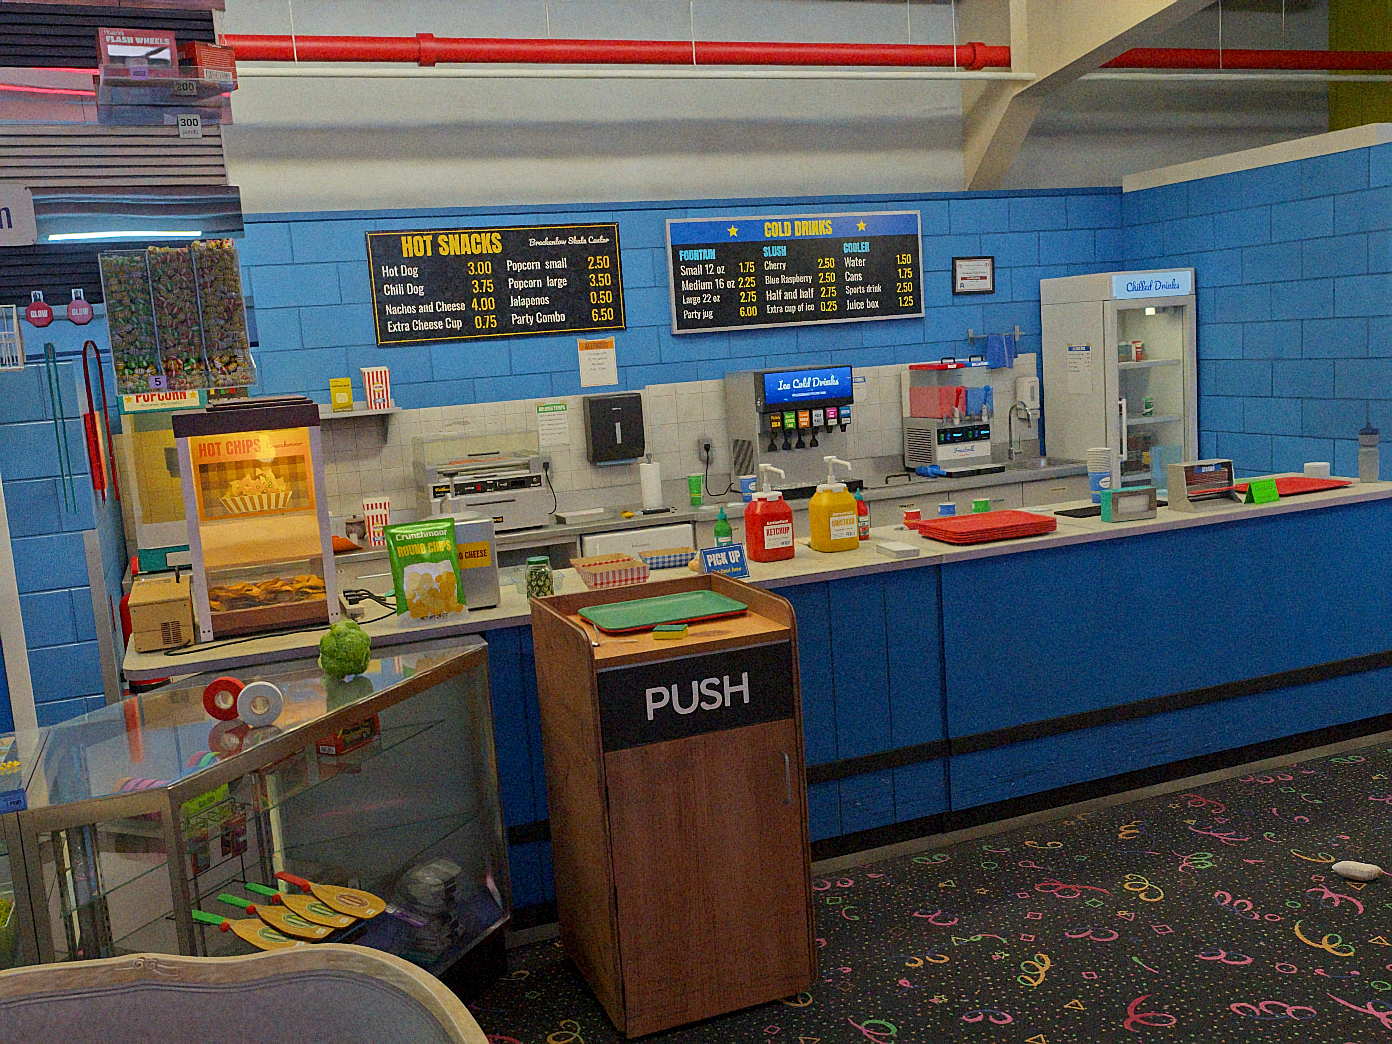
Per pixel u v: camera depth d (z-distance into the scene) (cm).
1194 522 460.4
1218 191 712.4
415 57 597.9
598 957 335.2
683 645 319.5
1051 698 450.2
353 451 637.1
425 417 648.0
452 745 387.4
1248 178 691.5
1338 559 491.5
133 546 604.4
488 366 657.5
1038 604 443.9
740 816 330.5
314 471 371.4
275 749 281.0
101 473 336.4
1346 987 330.6
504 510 612.1
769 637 327.9
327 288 625.2
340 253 625.6
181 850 256.6
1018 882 404.9
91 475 479.5
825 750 421.0
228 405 364.1
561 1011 346.1
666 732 321.0
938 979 349.0
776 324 707.5
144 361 333.3
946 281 748.0
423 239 637.8
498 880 397.2
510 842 384.1
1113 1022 322.0
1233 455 724.7
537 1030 337.4
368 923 370.0
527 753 384.4
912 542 450.1
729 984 334.6
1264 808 449.6
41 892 247.3
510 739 382.0
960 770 439.7
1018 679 444.2
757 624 336.7
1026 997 336.7
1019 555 438.8
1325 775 476.2
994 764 444.5
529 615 375.8
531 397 667.3
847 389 672.1
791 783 334.8
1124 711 460.6
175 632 359.6
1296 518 481.7
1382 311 623.7
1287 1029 313.6
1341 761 489.2
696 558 448.5
